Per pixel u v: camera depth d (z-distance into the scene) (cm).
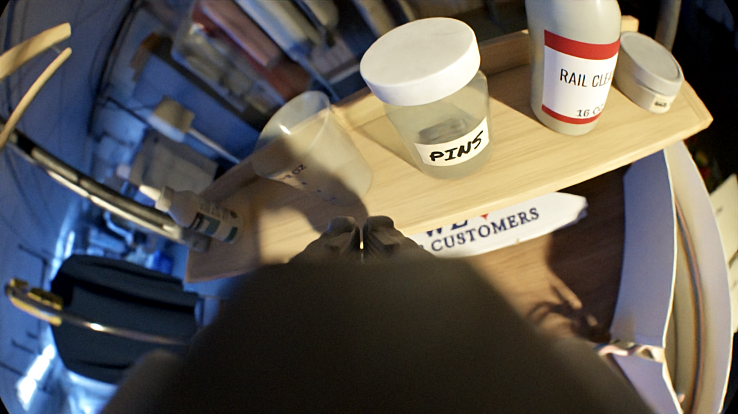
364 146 24.4
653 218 14.9
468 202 17.0
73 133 134.3
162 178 214.9
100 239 344.5
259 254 26.4
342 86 237.9
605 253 24.2
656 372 6.6
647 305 12.4
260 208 29.6
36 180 66.7
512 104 17.8
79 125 145.1
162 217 32.6
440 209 17.9
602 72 8.0
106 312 49.1
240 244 29.2
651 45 6.8
